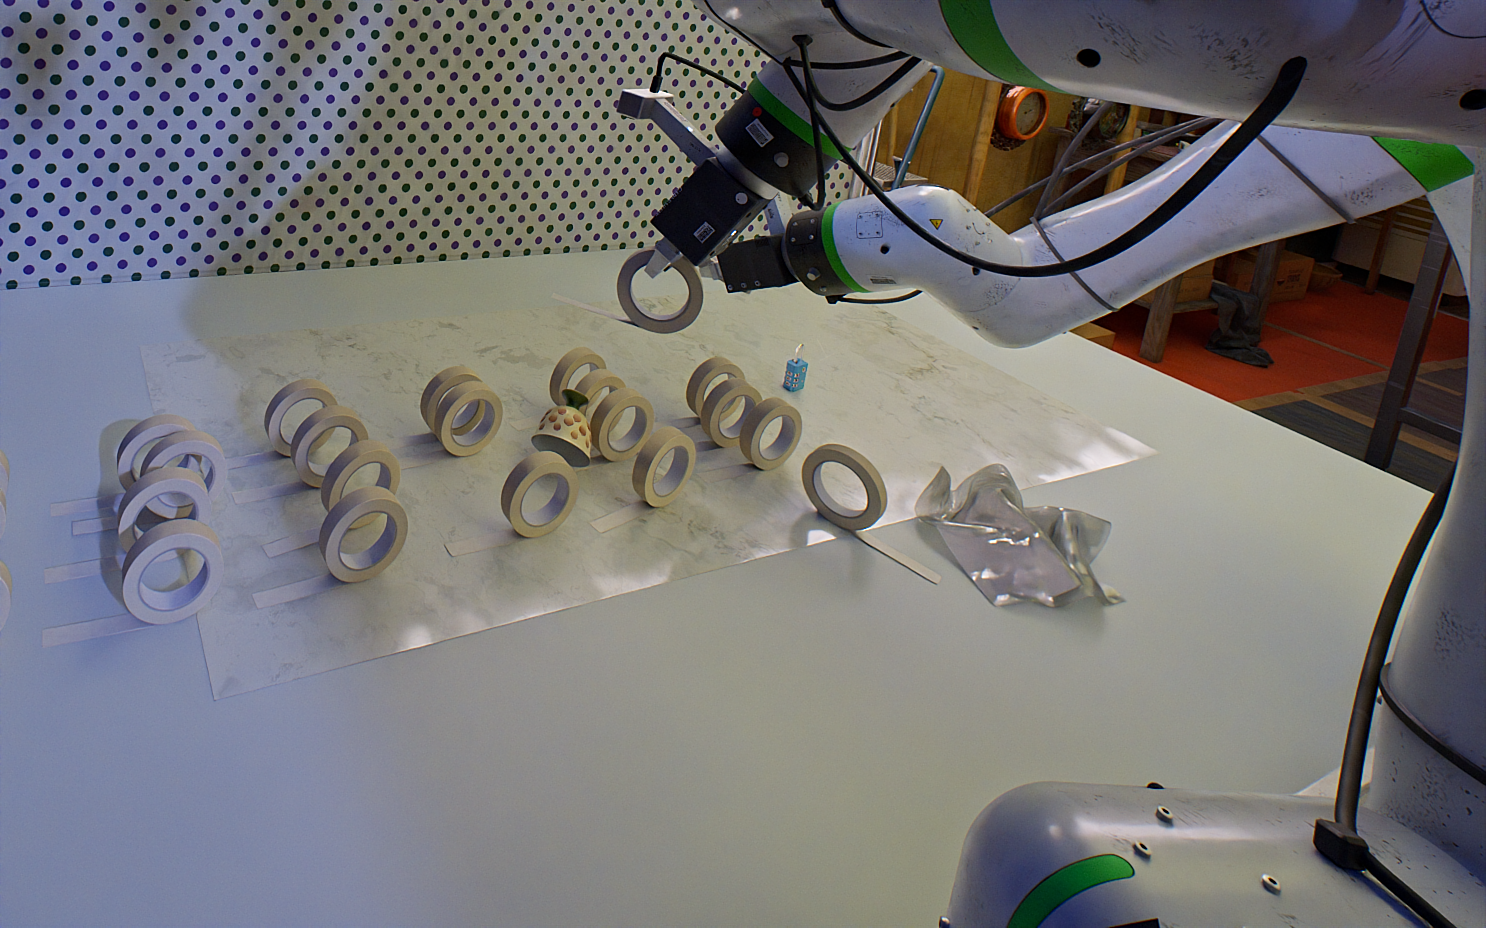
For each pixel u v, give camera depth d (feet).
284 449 3.105
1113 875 1.025
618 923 1.766
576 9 5.146
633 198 5.568
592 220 5.469
